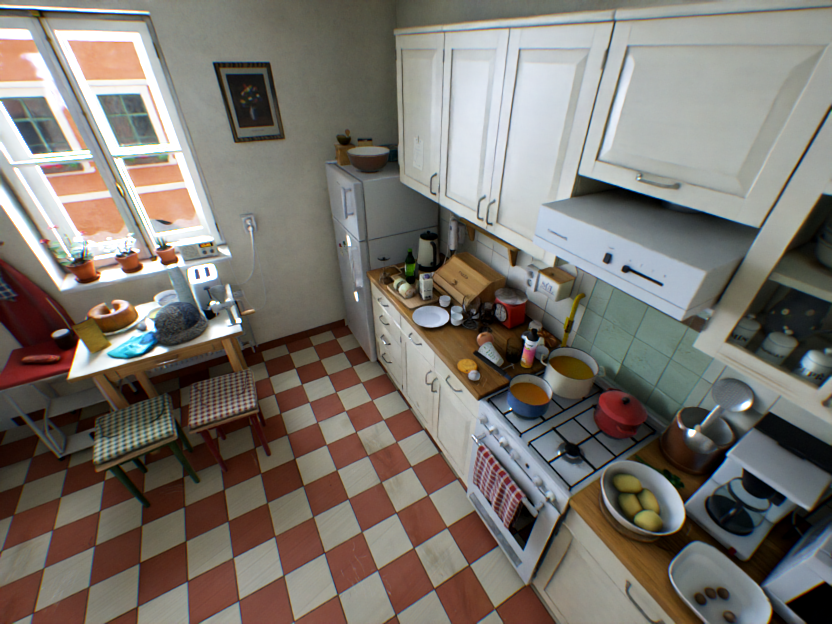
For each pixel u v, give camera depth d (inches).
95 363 73.49
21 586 67.72
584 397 60.36
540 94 45.76
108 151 81.96
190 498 81.26
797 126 27.12
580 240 40.35
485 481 61.66
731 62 29.36
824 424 40.66
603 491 43.59
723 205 32.50
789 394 32.30
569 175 45.42
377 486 83.85
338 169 91.30
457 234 86.67
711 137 31.88
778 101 27.68
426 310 79.76
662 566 40.64
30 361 80.06
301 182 99.81
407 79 71.01
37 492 82.08
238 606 65.54
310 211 105.19
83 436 91.25
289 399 104.61
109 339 79.68
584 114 41.39
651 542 42.64
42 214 82.00
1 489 82.58
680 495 47.22
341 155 92.98
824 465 36.88
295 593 67.18
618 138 38.90
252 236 97.03
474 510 79.68
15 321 83.60
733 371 47.14
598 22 37.24
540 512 54.31
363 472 86.61
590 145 41.84
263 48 81.09
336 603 66.01
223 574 69.52
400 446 92.41
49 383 92.56
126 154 83.73
